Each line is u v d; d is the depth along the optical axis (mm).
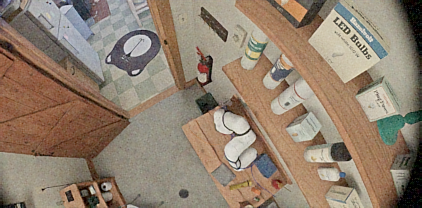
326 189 427
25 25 815
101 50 2545
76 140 1283
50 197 867
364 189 337
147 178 1793
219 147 1116
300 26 282
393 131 174
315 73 245
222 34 853
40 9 932
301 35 278
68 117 1027
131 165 1849
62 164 1261
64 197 975
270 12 302
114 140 1966
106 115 1493
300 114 541
